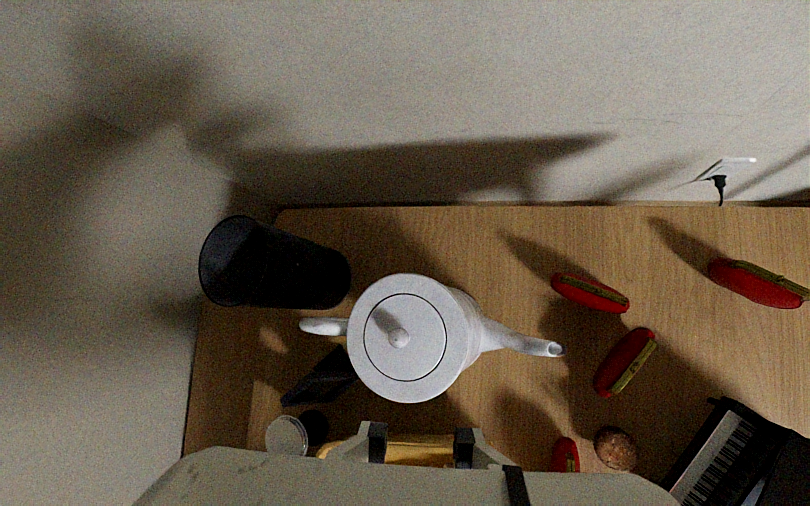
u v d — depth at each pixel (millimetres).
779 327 359
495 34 449
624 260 426
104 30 477
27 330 639
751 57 426
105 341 783
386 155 875
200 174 1040
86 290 743
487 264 479
